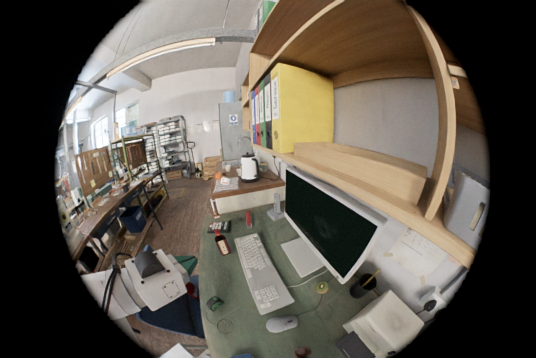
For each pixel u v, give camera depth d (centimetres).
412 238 20.7
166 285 9.4
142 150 168.9
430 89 9.8
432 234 5.2
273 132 45.3
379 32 8.5
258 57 60.2
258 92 54.5
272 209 88.3
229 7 74.6
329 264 37.4
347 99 39.7
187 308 33.7
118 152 103.7
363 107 34.4
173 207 208.2
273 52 58.4
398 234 26.3
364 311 17.2
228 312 26.7
